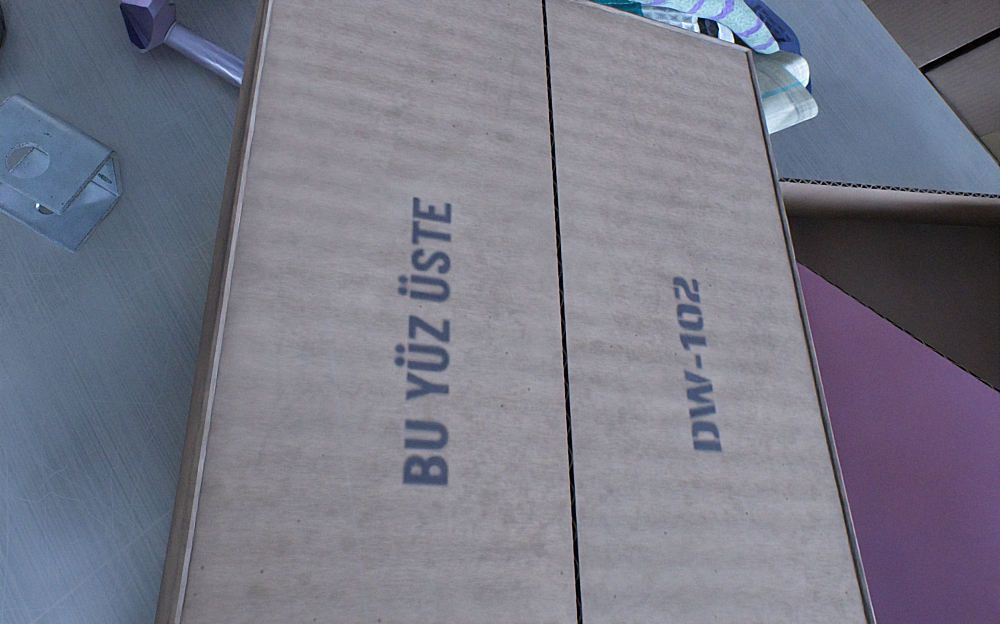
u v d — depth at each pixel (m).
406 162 0.159
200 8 0.312
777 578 0.150
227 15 0.315
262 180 0.145
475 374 0.145
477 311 0.151
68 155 0.220
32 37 0.279
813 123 0.434
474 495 0.135
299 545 0.121
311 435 0.129
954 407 0.224
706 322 0.171
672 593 0.141
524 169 0.170
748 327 0.176
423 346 0.142
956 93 0.980
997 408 0.212
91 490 0.226
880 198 0.365
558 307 0.158
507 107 0.176
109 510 0.225
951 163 0.468
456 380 0.143
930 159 0.462
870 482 0.248
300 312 0.137
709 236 0.183
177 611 0.110
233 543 0.117
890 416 0.243
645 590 0.139
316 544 0.122
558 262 0.165
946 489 0.225
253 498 0.121
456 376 0.143
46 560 0.214
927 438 0.231
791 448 0.165
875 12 1.008
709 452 0.157
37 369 0.234
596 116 0.186
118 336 0.247
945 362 0.227
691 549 0.146
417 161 0.161
